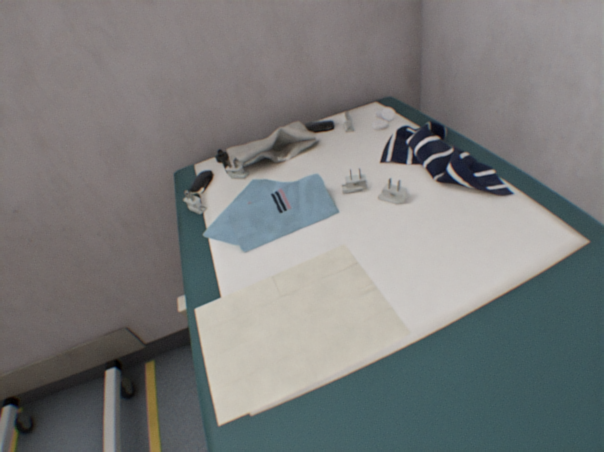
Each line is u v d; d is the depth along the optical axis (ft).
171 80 2.226
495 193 1.552
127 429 3.420
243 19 2.134
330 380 1.090
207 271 1.596
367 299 1.299
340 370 1.109
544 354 0.979
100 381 3.953
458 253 1.371
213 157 2.494
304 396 1.066
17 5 1.560
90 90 2.054
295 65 2.475
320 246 1.568
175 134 2.487
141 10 1.872
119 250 2.951
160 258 3.183
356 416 0.985
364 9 2.357
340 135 2.345
